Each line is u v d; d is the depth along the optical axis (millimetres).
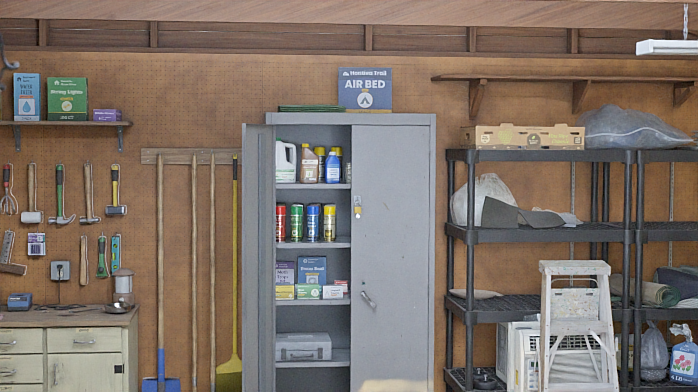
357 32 6008
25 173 5757
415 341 5594
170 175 5844
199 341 5913
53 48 5741
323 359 5635
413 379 5604
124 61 5782
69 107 5643
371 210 5528
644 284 5725
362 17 4577
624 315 5544
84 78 5638
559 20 4674
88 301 5833
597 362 5399
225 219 5891
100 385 5351
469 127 5589
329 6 4558
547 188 6086
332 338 5979
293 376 5966
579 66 6067
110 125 5781
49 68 5740
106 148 5797
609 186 6062
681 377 5655
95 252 5822
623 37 6183
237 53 5852
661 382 5721
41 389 5319
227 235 5898
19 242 5774
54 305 5787
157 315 5879
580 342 5366
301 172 5576
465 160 5434
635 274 5567
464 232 5460
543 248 6104
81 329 5324
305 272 5877
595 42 6166
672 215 6167
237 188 5889
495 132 5445
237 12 4516
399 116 5517
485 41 6093
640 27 4717
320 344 5629
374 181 5522
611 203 6134
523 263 6096
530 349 5338
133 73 5791
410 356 5596
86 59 5759
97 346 5338
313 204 5730
